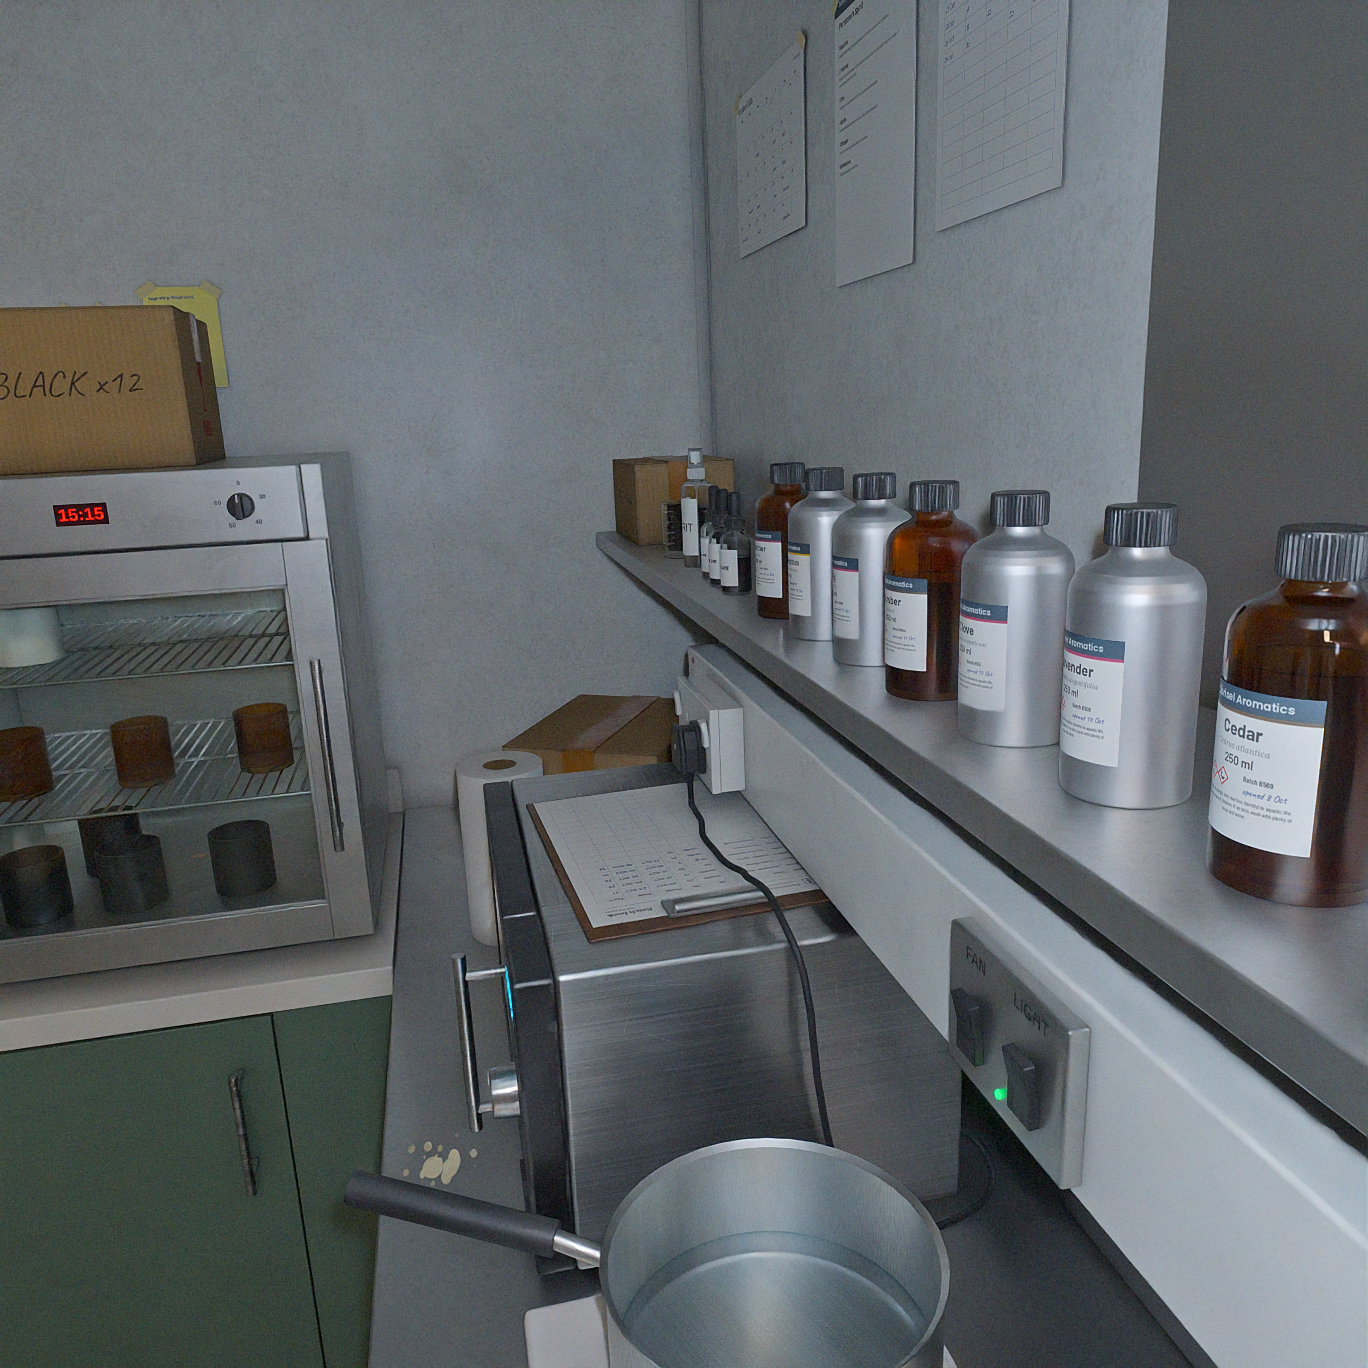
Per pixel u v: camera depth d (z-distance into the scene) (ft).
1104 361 2.552
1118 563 1.662
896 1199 2.281
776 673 2.848
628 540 5.505
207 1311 4.680
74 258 5.295
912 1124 2.909
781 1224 2.476
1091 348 2.597
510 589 6.134
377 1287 2.826
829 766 2.741
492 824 3.578
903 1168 2.938
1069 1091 1.657
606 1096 2.686
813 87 4.181
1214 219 2.146
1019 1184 3.096
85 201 5.249
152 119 5.229
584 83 5.600
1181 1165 1.455
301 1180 4.637
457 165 5.563
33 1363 4.563
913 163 3.392
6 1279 4.449
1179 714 1.664
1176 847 1.553
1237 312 2.109
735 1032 2.723
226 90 5.266
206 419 4.756
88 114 5.168
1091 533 2.668
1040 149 2.706
